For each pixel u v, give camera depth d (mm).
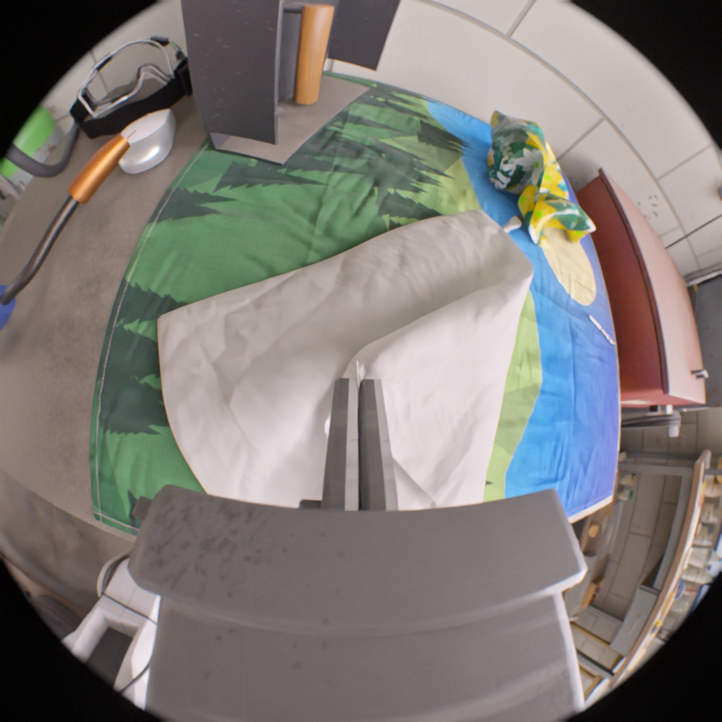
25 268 69
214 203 159
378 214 190
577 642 728
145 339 134
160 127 128
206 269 151
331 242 176
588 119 225
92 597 475
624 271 288
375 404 89
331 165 189
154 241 143
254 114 119
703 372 247
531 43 139
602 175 289
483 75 229
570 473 199
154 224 145
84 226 126
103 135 133
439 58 218
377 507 55
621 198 276
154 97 127
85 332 120
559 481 194
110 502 107
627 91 124
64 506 91
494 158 207
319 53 127
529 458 188
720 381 329
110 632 121
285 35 111
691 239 314
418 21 156
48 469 91
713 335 365
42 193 106
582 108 210
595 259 283
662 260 312
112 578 199
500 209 232
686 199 227
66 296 117
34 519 455
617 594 704
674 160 173
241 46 66
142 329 134
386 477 62
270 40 64
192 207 154
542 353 209
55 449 98
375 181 196
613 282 314
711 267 335
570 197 305
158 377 133
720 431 461
